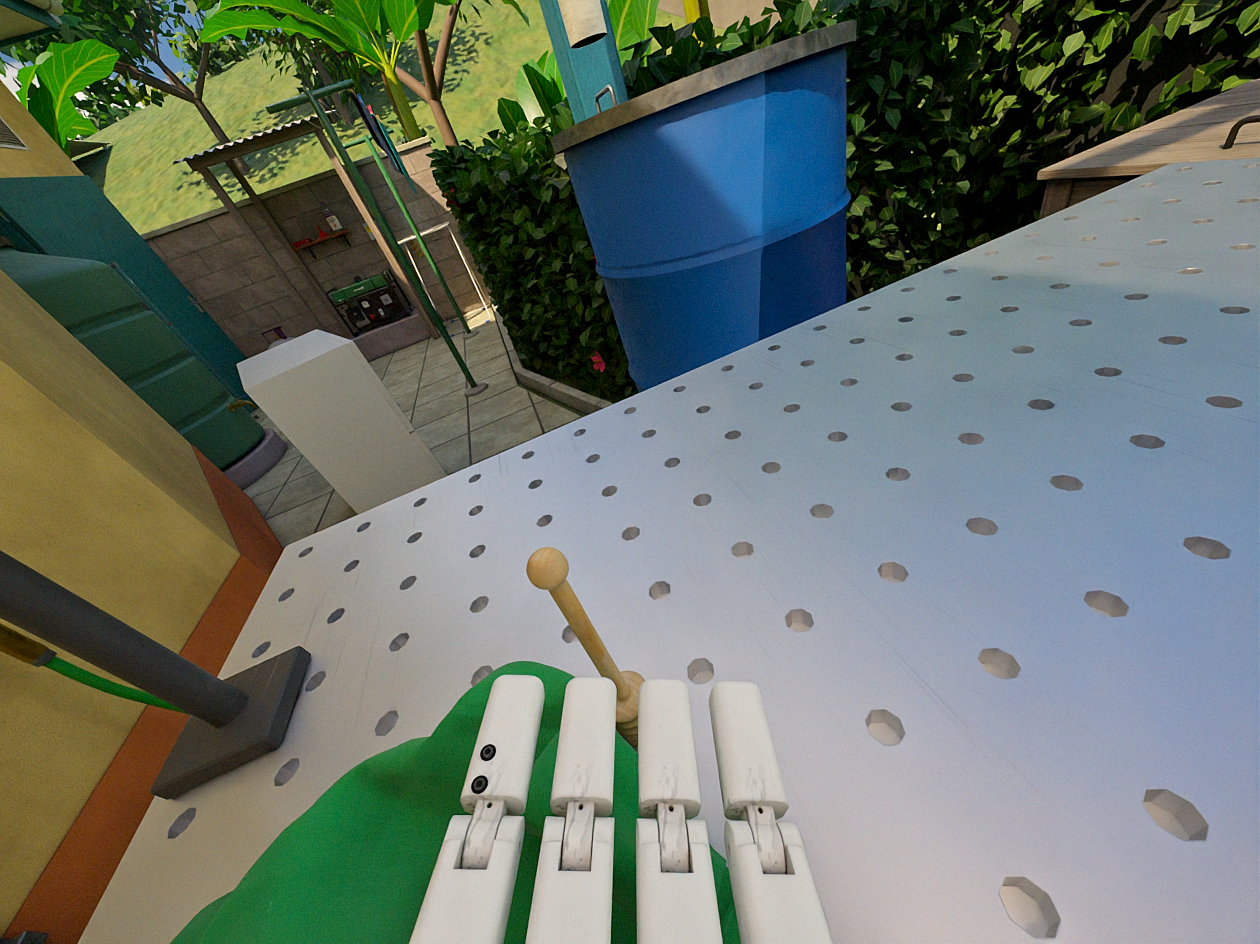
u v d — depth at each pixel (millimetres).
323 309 4805
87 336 2262
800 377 372
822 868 138
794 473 283
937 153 1648
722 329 844
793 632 201
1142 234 396
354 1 5467
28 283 2101
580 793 96
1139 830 126
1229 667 148
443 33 8223
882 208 1743
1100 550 190
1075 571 186
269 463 2975
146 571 990
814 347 406
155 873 198
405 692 236
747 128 660
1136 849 124
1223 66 1144
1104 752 141
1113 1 1307
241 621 1159
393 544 351
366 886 145
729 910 125
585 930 76
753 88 634
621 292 911
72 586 847
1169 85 1255
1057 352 302
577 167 799
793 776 159
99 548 920
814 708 174
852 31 679
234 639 1117
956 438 266
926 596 196
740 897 85
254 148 3532
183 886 190
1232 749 133
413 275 2567
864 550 224
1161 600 169
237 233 4279
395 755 165
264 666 266
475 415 2680
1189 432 223
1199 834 126
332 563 355
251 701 247
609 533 288
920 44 1429
